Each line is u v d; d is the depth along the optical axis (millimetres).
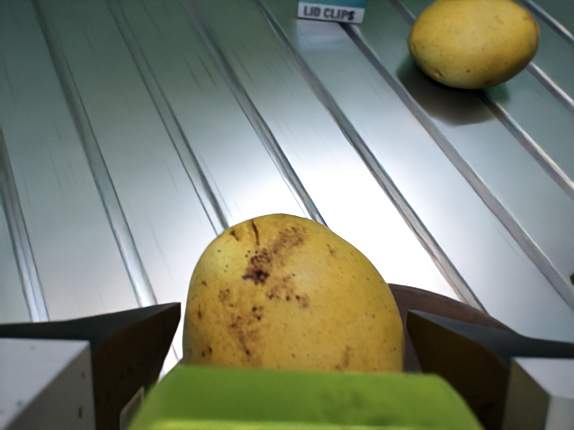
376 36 363
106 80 327
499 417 75
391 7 382
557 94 344
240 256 119
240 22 364
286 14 371
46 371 63
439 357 105
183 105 318
